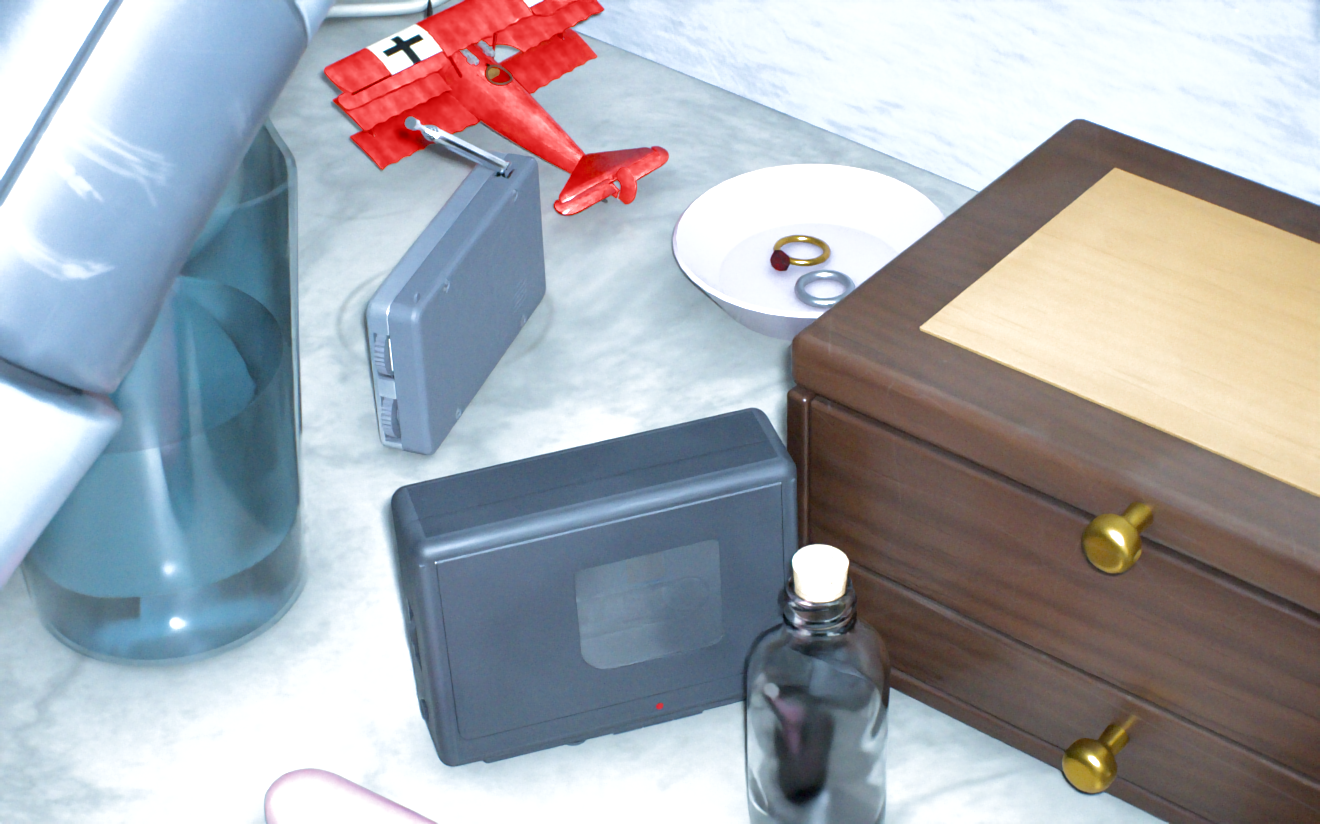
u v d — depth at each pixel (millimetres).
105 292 408
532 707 790
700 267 993
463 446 933
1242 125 978
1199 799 757
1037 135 1049
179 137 406
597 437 935
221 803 796
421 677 794
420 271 910
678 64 1169
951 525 768
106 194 401
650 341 981
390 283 904
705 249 1006
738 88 1151
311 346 985
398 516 762
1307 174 968
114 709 830
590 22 1194
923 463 763
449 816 789
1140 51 994
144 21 395
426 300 897
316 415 950
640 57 1151
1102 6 995
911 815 784
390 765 807
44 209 396
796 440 792
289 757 811
